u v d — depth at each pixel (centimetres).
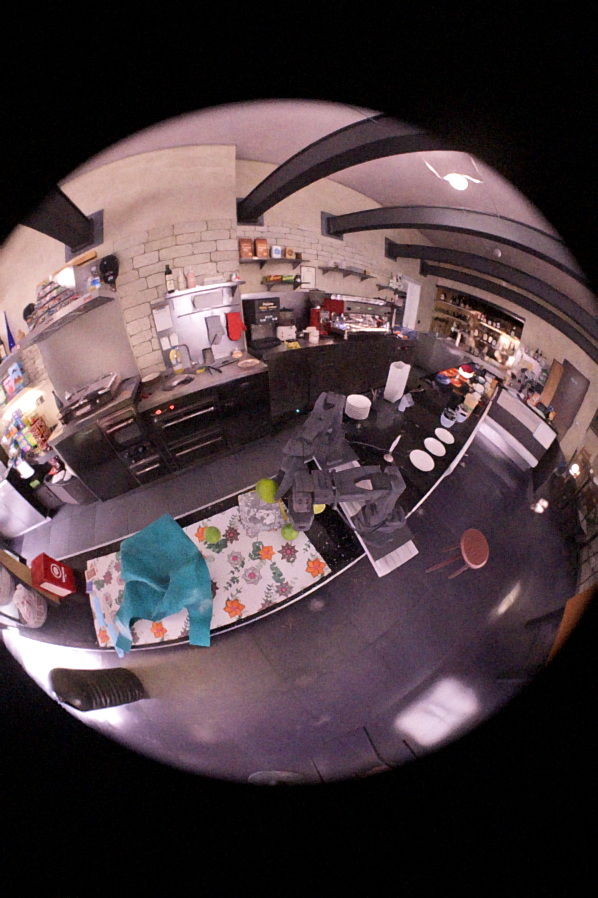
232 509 58.3
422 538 125.7
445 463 67.7
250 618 34.7
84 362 106.8
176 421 138.9
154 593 36.0
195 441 163.8
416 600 89.8
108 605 28.8
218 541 50.3
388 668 55.5
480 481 156.5
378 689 43.7
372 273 220.0
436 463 68.2
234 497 61.7
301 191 99.4
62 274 37.5
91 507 144.9
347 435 83.8
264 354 169.3
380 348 241.3
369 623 85.2
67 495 123.1
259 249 135.4
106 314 97.0
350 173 65.4
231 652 73.5
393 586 102.2
